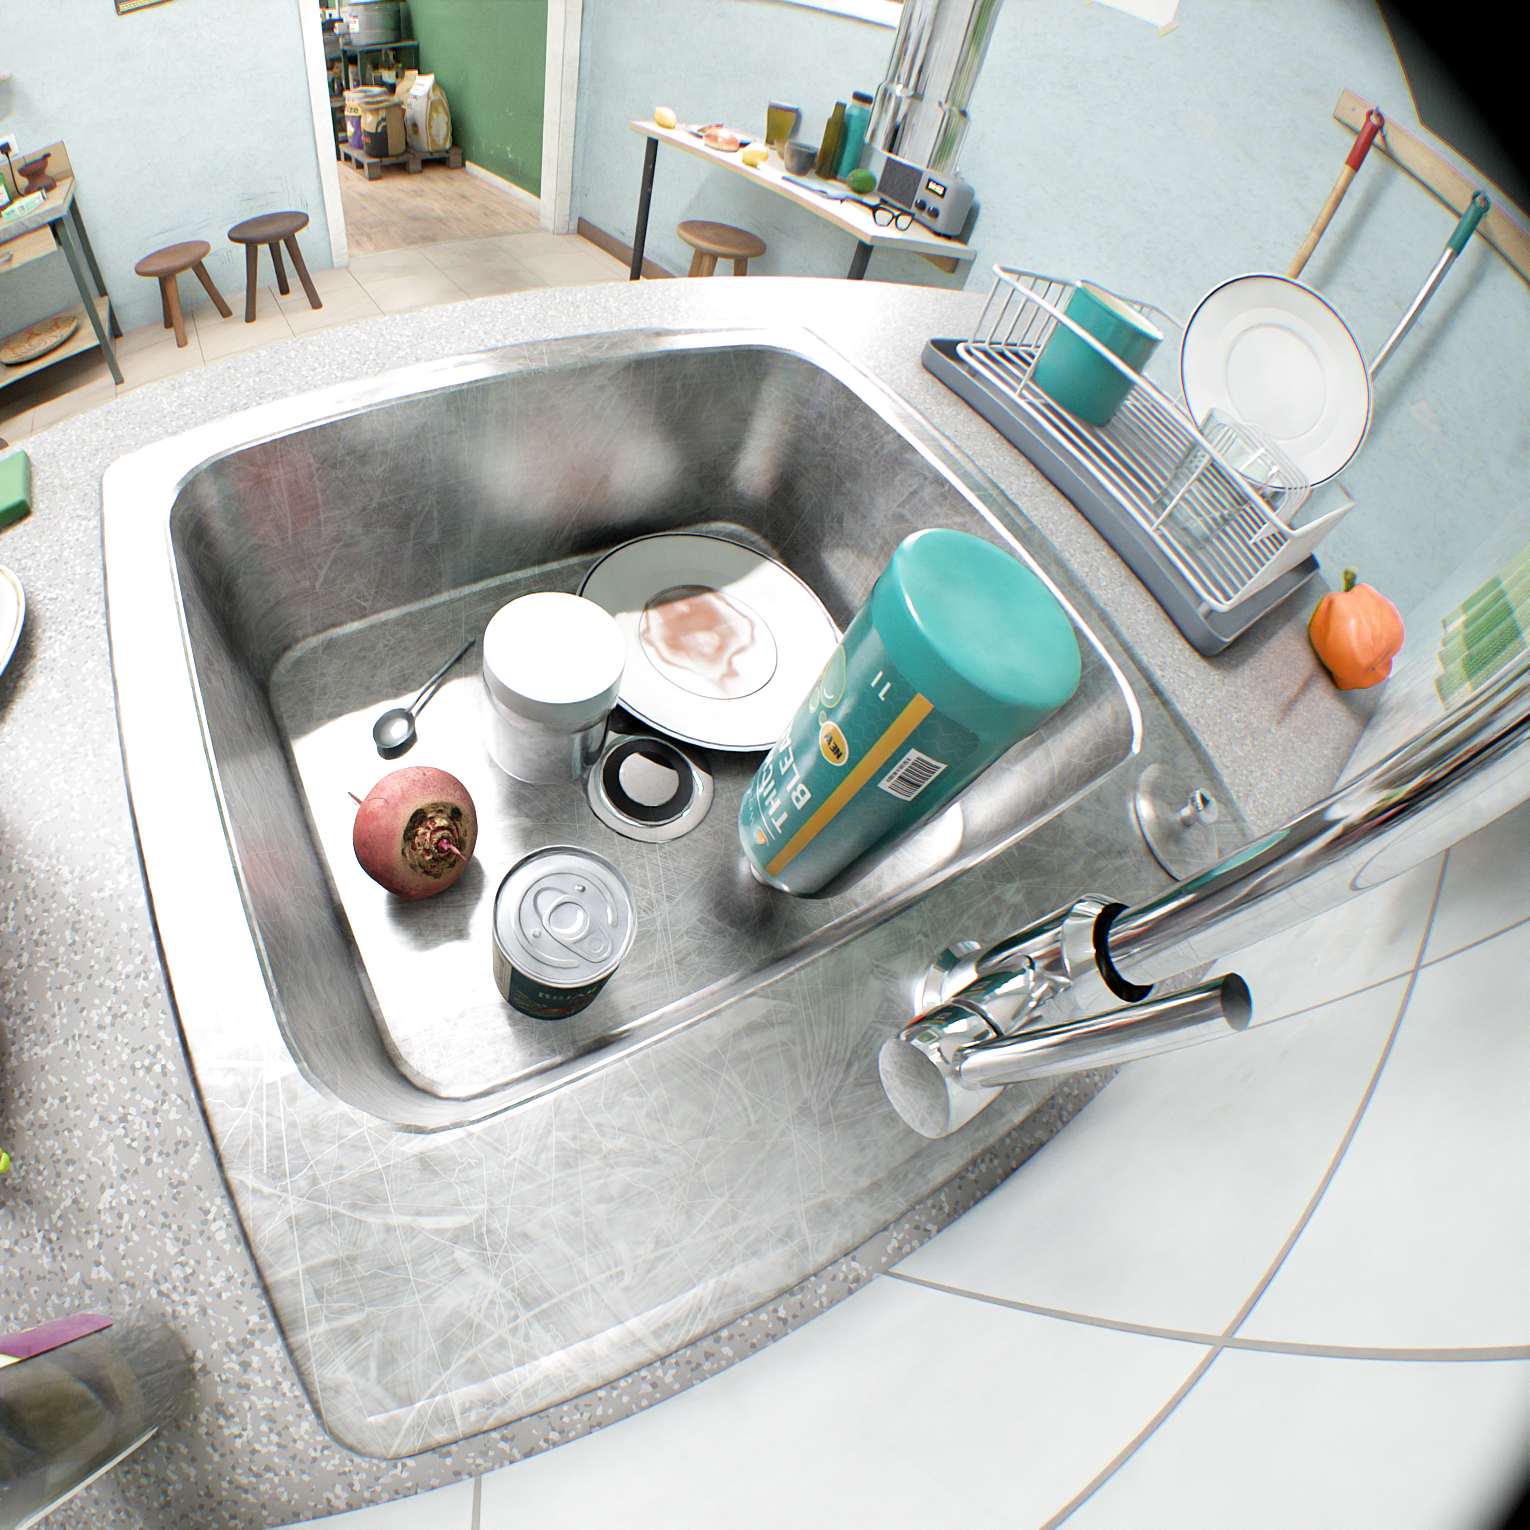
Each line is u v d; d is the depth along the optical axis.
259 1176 0.202
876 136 0.103
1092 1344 0.088
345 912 0.419
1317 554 0.650
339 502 0.415
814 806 0.297
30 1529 0.139
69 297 1.916
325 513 0.418
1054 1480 0.061
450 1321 0.185
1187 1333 0.069
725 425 0.470
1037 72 0.606
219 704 0.314
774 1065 0.217
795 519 0.510
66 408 1.924
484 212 2.617
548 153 2.145
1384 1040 0.080
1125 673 0.294
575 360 0.388
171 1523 0.149
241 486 0.375
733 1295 0.185
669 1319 0.183
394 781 0.373
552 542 0.518
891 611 0.212
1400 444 0.392
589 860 0.328
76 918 0.240
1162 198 0.579
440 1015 0.394
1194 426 0.393
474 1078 0.379
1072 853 0.248
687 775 0.458
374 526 0.443
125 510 0.331
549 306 0.429
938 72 0.079
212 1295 0.187
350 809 0.447
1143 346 0.291
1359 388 0.210
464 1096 0.374
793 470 0.486
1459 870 0.086
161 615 0.297
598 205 2.252
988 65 0.684
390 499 0.429
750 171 1.151
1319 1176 0.071
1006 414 0.374
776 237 1.587
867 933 0.236
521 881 0.324
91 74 1.204
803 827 0.313
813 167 1.223
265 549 0.421
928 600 0.202
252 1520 0.153
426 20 2.399
